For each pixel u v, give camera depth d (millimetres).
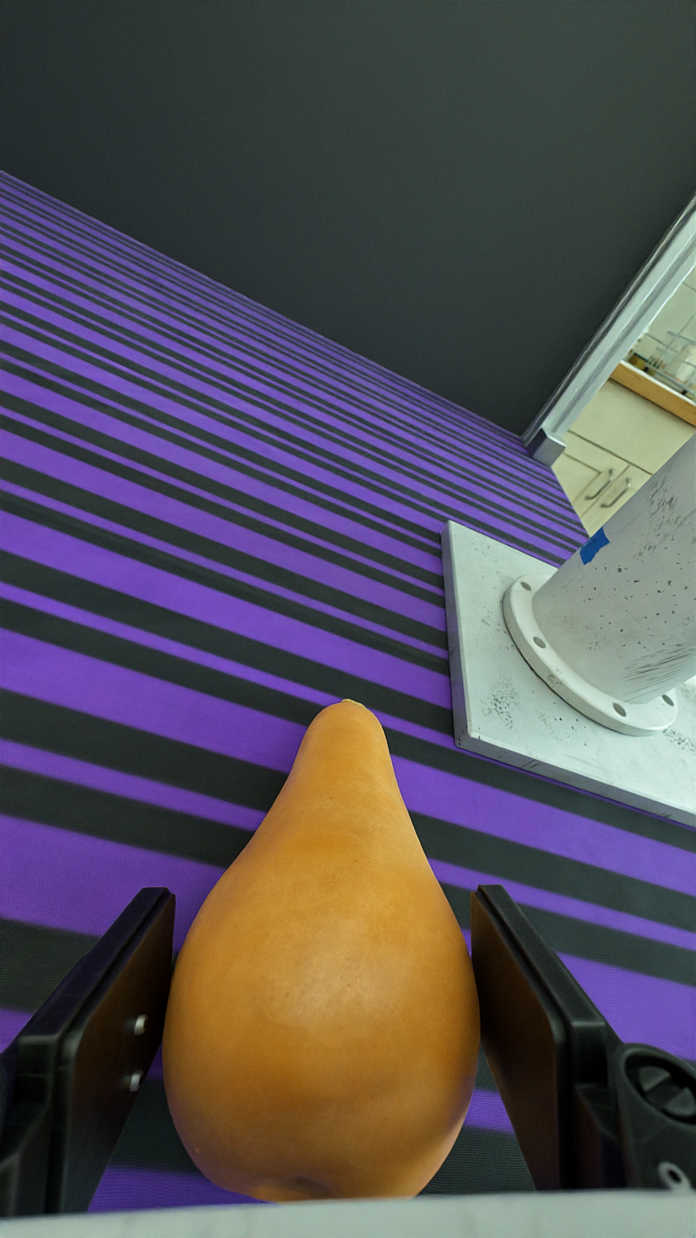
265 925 78
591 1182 55
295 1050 66
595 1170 55
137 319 387
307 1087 65
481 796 186
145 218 541
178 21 432
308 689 188
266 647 194
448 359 607
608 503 1346
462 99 444
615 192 476
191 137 487
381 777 126
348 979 71
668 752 238
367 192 500
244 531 244
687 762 239
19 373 261
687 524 186
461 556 297
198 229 542
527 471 558
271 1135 65
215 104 467
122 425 267
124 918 82
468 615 251
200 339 415
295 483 303
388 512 329
